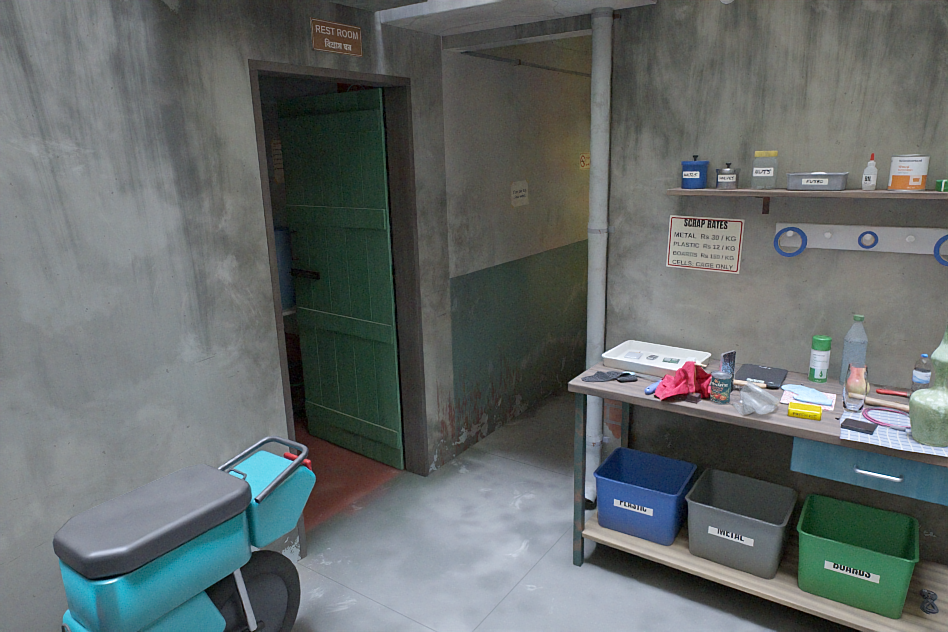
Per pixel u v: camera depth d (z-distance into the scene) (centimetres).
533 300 426.8
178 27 208.3
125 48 195.6
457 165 340.3
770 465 272.0
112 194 197.6
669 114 263.9
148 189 206.6
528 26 290.3
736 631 232.8
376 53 282.1
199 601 182.4
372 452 369.0
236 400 243.9
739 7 241.0
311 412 396.6
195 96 215.9
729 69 247.5
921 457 188.9
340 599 255.3
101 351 200.6
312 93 375.2
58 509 195.7
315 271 365.4
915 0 211.5
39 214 181.9
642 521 259.3
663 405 231.5
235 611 204.3
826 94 231.4
